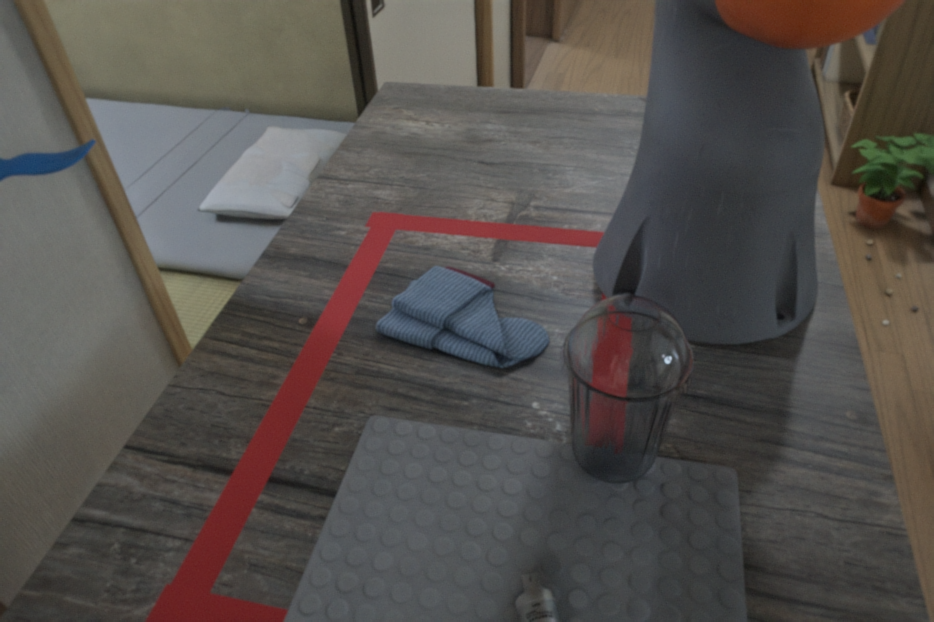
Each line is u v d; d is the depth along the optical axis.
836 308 0.751
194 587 0.547
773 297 0.699
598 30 3.340
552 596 0.503
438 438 0.642
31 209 0.666
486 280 0.805
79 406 0.761
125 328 0.813
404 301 0.748
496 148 1.037
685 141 0.644
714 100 0.631
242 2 2.455
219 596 0.541
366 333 0.754
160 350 0.879
